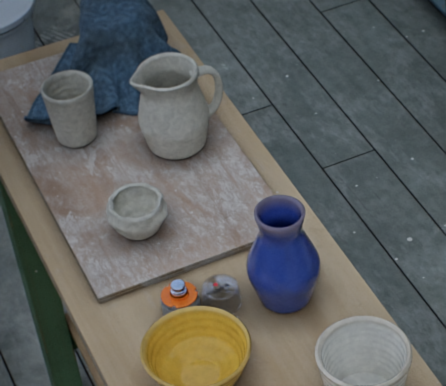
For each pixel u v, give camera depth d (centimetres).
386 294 290.7
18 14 324.8
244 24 362.9
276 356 173.2
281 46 355.4
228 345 171.0
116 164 199.0
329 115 334.4
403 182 316.1
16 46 329.7
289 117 334.3
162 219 185.2
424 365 171.4
